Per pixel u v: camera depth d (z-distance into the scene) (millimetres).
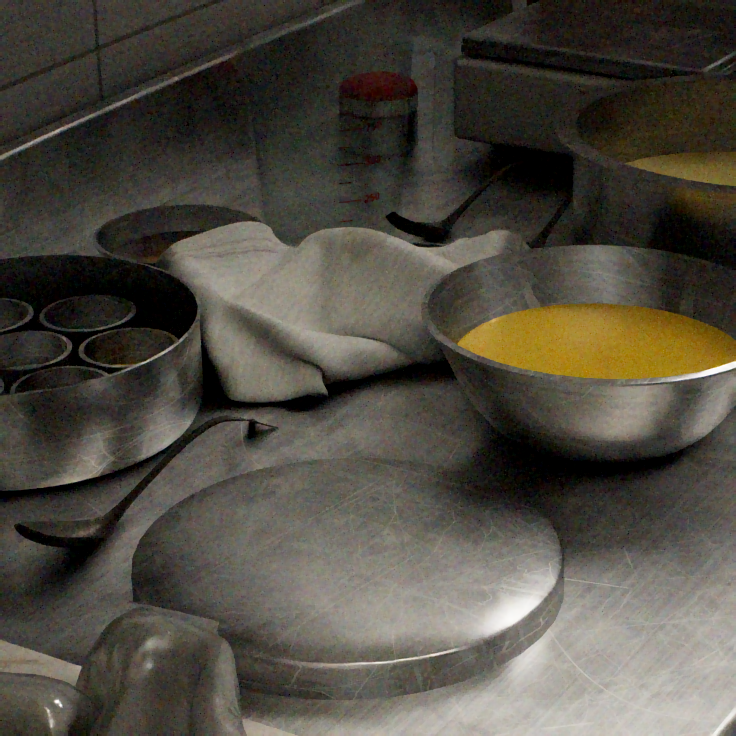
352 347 1261
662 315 1255
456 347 1134
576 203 1354
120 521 1136
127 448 1170
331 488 1116
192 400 1210
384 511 1094
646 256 1255
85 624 1048
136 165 1504
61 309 1278
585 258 1261
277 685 990
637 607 1055
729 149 1461
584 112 1373
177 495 1160
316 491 1114
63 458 1152
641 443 1147
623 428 1132
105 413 1148
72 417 1139
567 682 999
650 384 1097
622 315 1255
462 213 1521
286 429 1226
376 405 1251
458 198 1548
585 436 1140
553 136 1583
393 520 1086
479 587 1030
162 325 1285
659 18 1624
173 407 1188
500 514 1091
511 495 1113
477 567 1045
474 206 1533
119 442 1165
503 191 1560
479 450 1200
